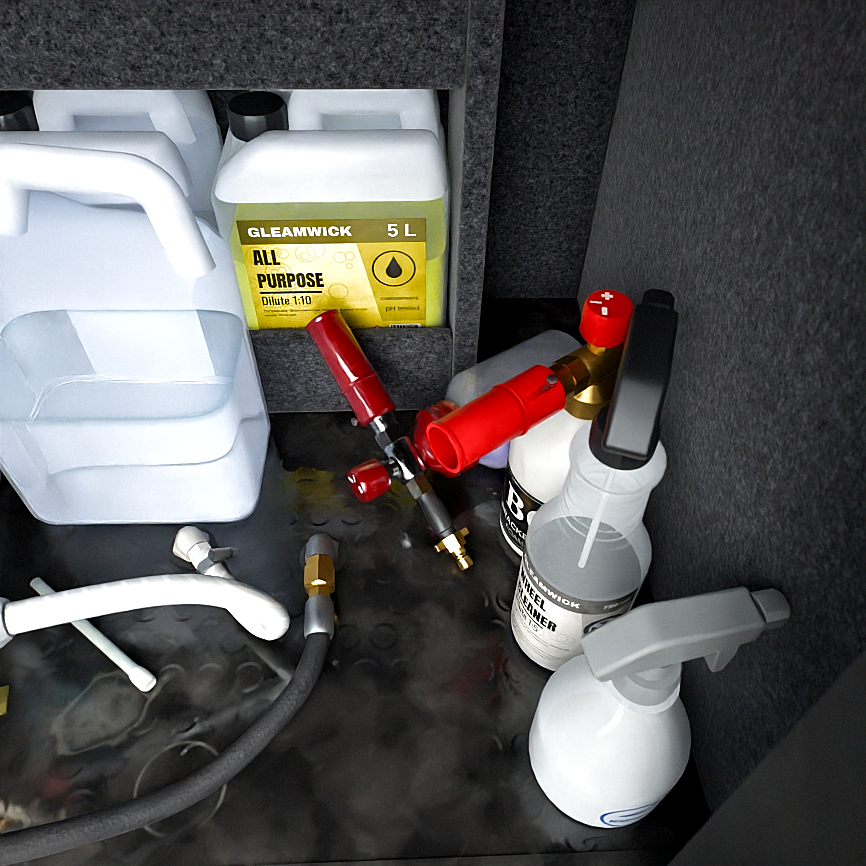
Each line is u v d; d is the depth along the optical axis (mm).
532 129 670
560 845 464
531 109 656
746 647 421
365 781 487
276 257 590
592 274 750
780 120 372
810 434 350
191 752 497
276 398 681
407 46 450
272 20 436
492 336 775
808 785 190
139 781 485
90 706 516
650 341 360
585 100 652
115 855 457
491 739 506
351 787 484
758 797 222
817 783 185
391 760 496
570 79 637
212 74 459
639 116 592
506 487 572
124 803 448
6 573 584
